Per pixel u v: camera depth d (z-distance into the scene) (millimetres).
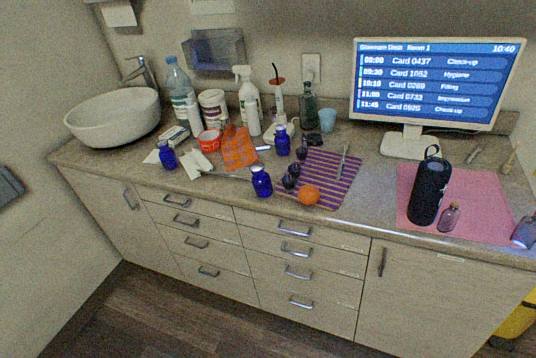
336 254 896
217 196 907
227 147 1109
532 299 1054
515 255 635
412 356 1131
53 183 1288
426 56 805
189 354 1362
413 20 902
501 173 845
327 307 1135
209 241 1157
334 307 1114
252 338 1392
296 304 1141
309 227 857
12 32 1059
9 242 1154
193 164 1022
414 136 993
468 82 805
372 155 981
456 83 818
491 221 713
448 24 874
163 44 1312
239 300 1432
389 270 849
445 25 878
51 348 1375
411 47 805
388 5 902
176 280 1691
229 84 1315
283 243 950
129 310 1569
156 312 1545
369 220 760
